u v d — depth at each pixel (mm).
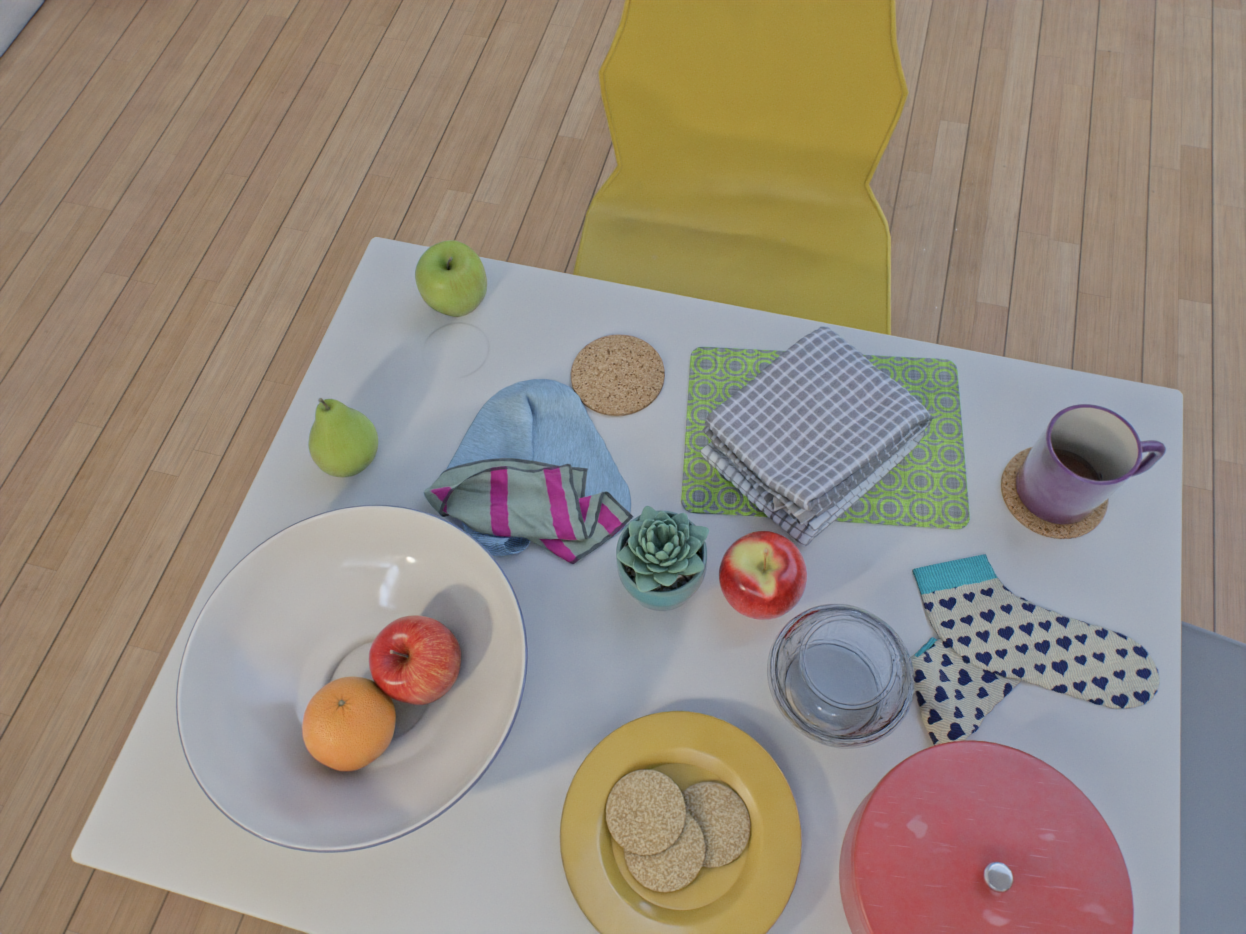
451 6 2419
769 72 1351
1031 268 1986
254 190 2162
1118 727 845
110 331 1999
